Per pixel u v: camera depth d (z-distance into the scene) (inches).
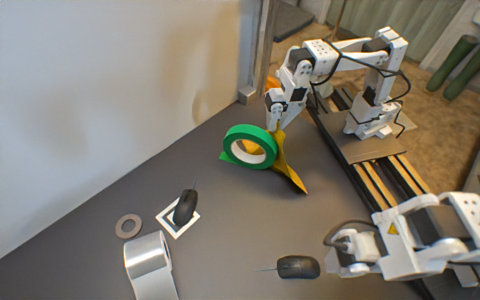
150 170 22.61
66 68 13.64
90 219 19.64
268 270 18.04
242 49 24.17
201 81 22.47
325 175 23.21
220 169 23.04
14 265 17.43
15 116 13.17
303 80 15.30
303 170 23.42
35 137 14.56
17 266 17.40
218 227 19.76
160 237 16.43
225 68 23.94
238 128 20.17
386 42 15.80
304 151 24.79
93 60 14.45
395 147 23.26
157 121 21.29
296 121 27.25
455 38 75.80
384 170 23.50
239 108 28.04
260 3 21.33
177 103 21.82
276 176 22.88
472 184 47.82
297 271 17.28
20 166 14.90
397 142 23.65
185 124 24.42
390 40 15.56
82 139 16.94
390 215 9.59
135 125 19.72
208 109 25.82
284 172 21.78
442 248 7.86
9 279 16.91
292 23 93.72
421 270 8.33
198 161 23.45
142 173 22.38
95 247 18.41
